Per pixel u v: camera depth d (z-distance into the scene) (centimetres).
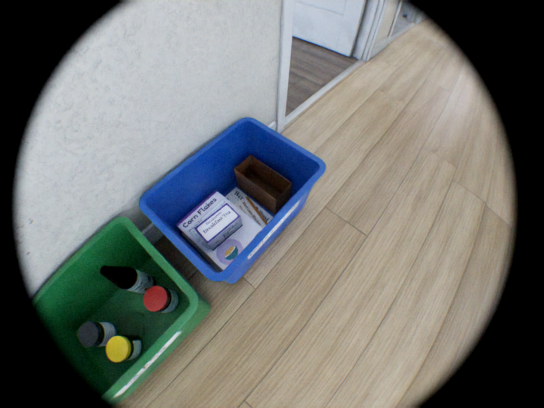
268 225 55.6
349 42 130.5
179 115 56.1
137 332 65.0
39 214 40.3
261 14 54.4
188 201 75.1
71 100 34.1
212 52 51.5
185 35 43.4
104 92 38.2
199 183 74.1
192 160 65.3
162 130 54.9
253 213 83.6
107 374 58.4
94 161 45.0
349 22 120.8
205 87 56.9
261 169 84.6
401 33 164.6
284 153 72.7
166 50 42.5
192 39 45.3
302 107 112.8
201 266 50.8
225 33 50.5
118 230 57.7
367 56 134.0
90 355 60.5
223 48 53.1
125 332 64.8
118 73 38.1
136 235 54.3
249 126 75.2
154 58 41.7
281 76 77.4
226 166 80.5
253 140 79.9
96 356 60.7
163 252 77.7
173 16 38.6
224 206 69.9
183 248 52.8
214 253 70.4
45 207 40.9
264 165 80.8
